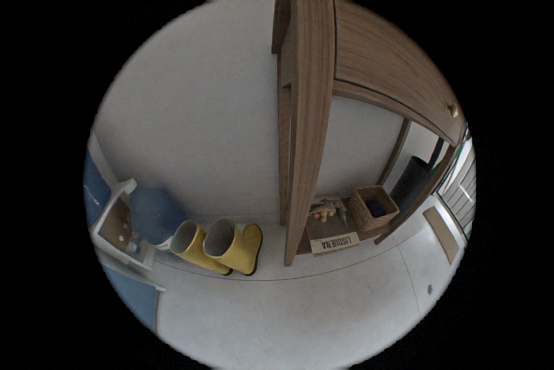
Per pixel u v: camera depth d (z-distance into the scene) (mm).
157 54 108
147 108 224
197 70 205
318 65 65
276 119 349
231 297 382
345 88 81
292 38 60
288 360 143
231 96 285
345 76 71
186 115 292
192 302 317
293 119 110
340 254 539
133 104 184
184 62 173
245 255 354
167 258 462
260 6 89
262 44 188
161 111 254
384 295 308
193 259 254
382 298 299
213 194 543
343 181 552
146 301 155
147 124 263
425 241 440
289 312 341
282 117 309
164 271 395
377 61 54
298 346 203
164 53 119
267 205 623
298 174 139
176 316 223
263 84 273
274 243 611
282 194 515
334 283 428
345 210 521
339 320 279
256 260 510
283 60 167
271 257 552
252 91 283
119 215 354
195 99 266
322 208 537
